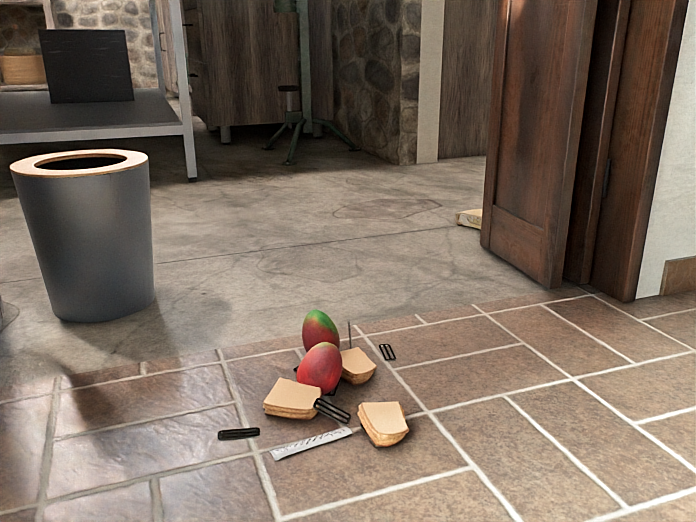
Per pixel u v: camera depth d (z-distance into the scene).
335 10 3.101
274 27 2.982
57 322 1.238
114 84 2.895
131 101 2.931
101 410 0.951
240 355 1.106
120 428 0.907
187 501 0.766
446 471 0.814
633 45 1.189
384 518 0.737
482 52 2.645
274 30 2.987
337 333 1.071
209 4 2.850
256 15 2.936
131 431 0.900
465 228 1.797
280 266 1.520
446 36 2.564
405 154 2.623
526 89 1.354
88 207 1.141
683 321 1.222
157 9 4.870
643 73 1.175
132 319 1.248
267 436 0.886
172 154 2.897
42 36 2.738
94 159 1.342
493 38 2.641
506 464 0.826
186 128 2.289
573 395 0.979
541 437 0.880
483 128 2.771
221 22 2.893
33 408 0.958
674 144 1.217
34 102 2.900
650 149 1.187
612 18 1.179
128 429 0.905
